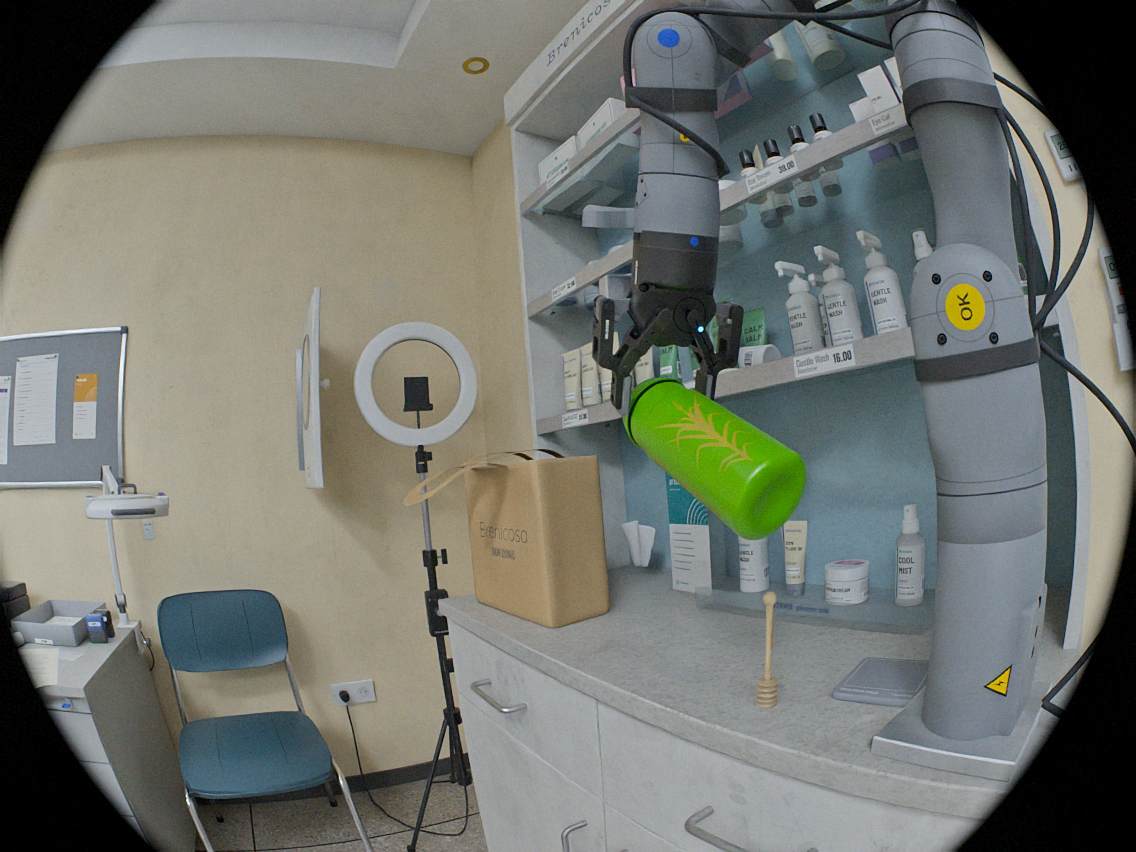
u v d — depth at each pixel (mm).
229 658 1208
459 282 1940
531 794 706
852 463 721
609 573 1120
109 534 1076
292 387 1579
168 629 1106
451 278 1924
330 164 1698
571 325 1188
